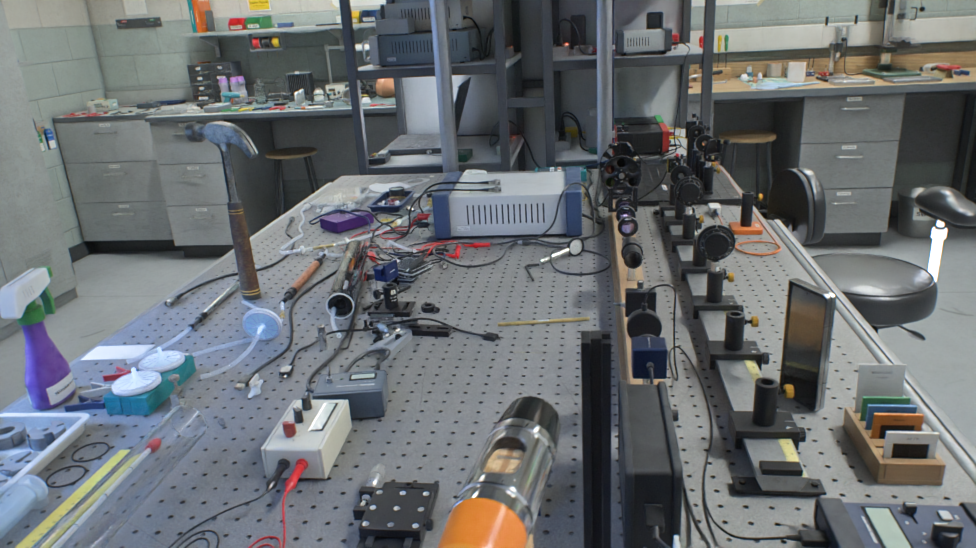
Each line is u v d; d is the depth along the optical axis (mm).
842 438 850
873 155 3925
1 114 3557
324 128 4914
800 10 4330
